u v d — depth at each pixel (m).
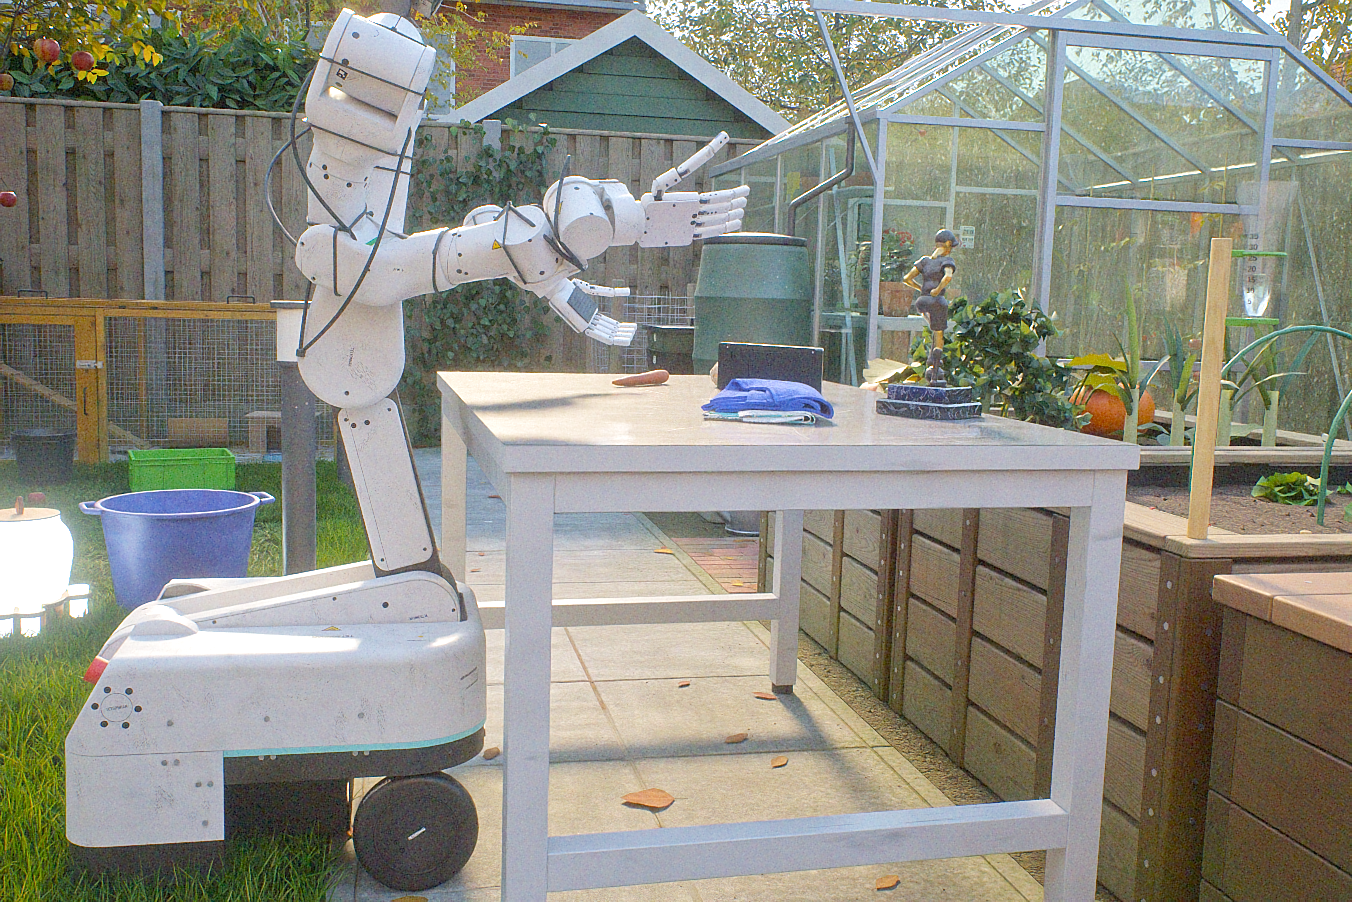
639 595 3.788
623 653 3.175
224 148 6.838
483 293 7.200
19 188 6.653
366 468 1.970
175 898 1.717
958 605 2.463
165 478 5.203
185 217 6.842
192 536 3.287
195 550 3.300
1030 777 2.194
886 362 3.419
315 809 1.953
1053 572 2.105
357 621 1.958
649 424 1.709
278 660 1.785
